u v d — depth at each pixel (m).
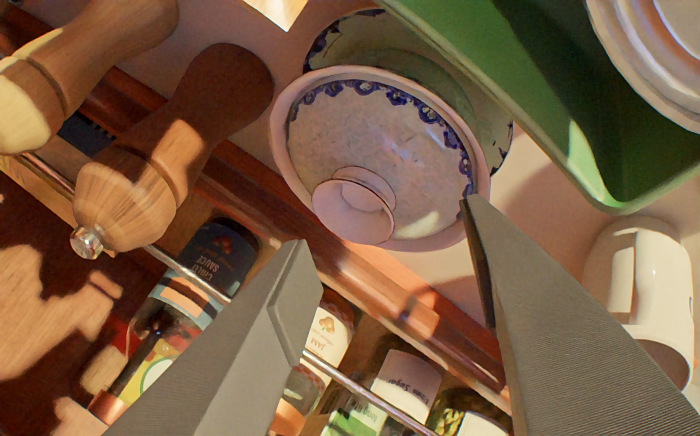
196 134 0.251
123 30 0.255
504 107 0.129
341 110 0.180
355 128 0.179
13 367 0.510
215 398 0.072
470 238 0.087
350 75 0.179
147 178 0.226
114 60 0.262
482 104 0.202
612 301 0.176
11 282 0.549
